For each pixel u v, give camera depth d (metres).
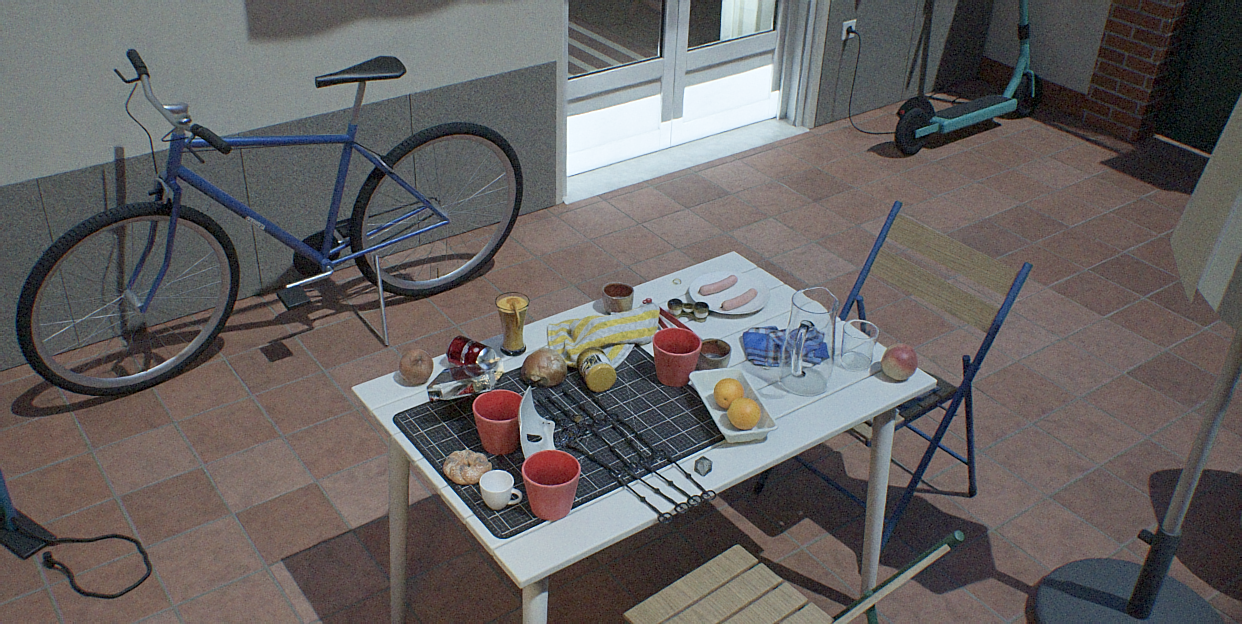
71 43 3.466
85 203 3.699
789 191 5.013
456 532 3.209
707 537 3.215
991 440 3.599
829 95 5.543
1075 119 5.740
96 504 3.275
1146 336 4.113
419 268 4.400
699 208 4.861
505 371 2.598
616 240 4.617
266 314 4.110
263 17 3.771
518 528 2.173
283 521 3.231
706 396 2.529
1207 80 5.272
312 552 3.133
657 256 4.519
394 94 4.179
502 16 4.295
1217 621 2.923
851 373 2.620
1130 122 5.492
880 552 3.072
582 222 4.737
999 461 3.517
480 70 4.345
